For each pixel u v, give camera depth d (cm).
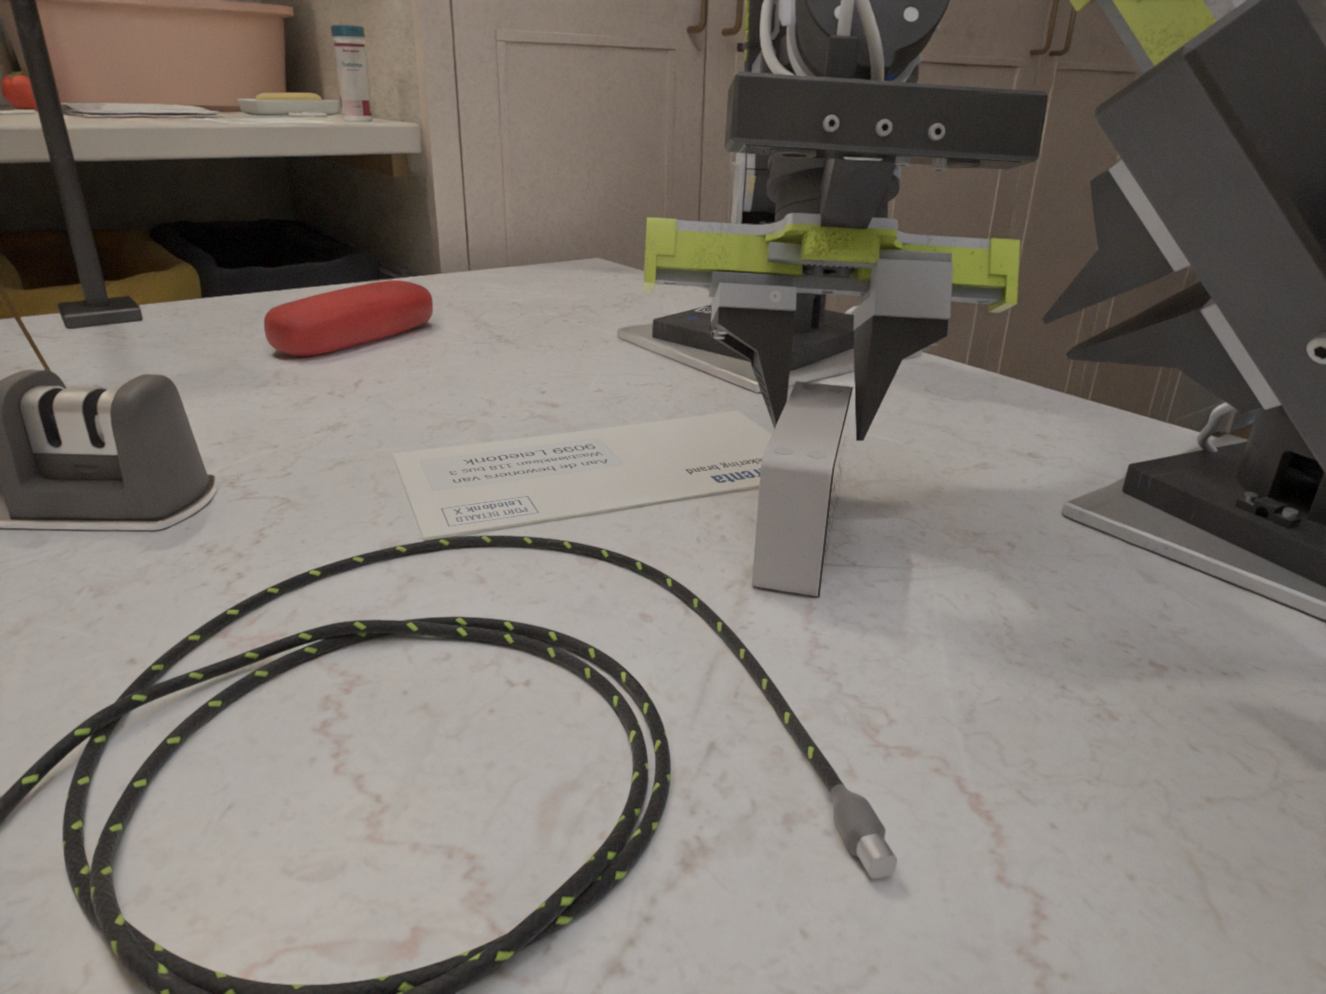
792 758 29.4
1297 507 42.7
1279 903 24.5
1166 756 29.9
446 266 107.5
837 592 39.2
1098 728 31.1
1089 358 32.1
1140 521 44.4
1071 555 42.8
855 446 55.3
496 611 37.2
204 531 43.2
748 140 34.8
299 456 52.0
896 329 43.0
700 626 36.5
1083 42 163.2
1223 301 18.7
